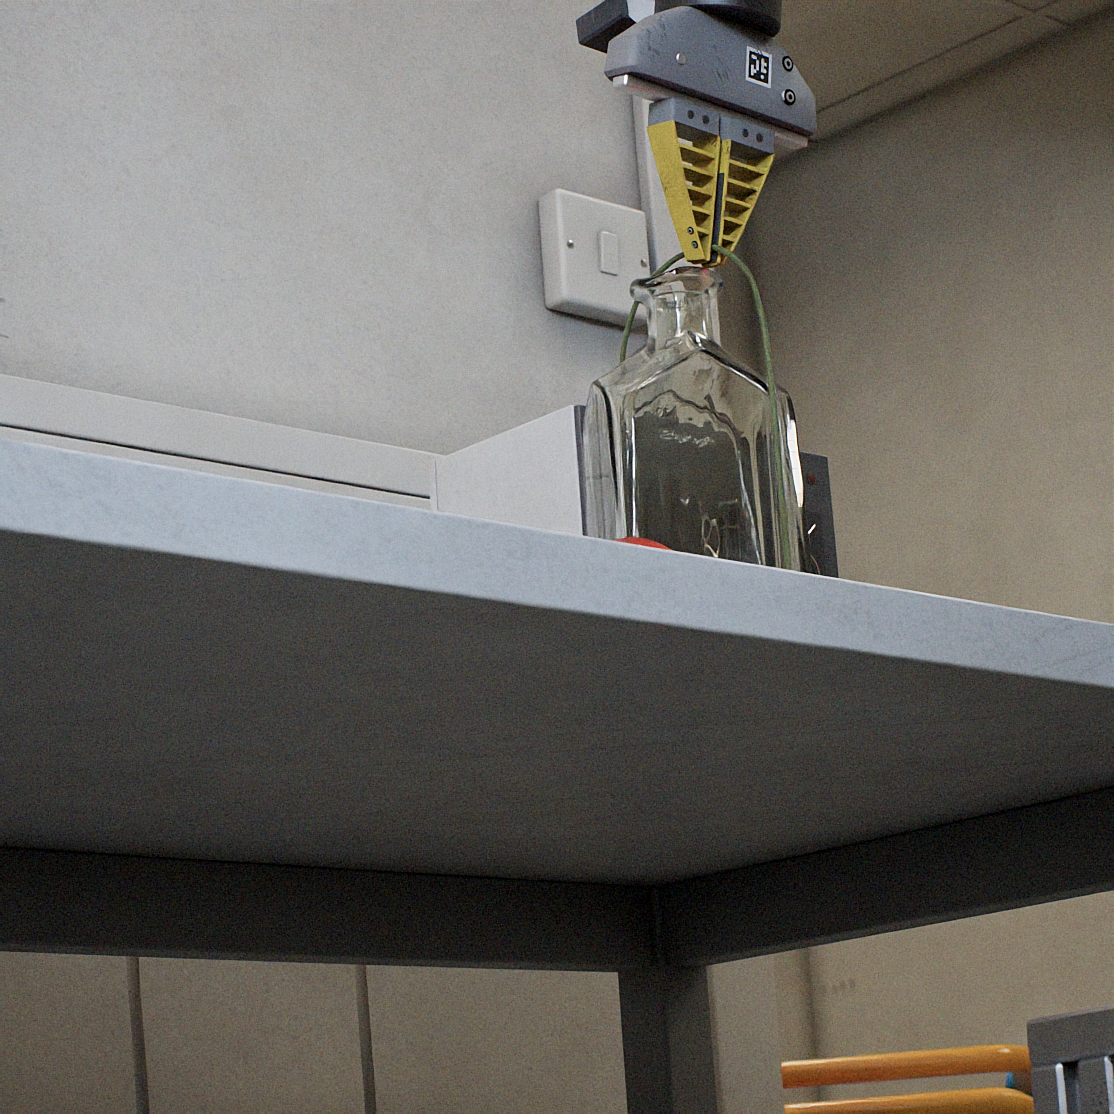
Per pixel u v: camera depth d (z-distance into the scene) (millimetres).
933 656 1095
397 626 973
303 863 1495
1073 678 1153
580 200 1956
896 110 4946
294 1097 1643
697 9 1359
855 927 1546
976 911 1496
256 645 988
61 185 1688
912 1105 2678
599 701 1123
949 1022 4598
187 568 878
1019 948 4507
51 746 1142
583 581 977
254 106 1807
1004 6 4551
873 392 4908
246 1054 1627
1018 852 1465
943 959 4626
